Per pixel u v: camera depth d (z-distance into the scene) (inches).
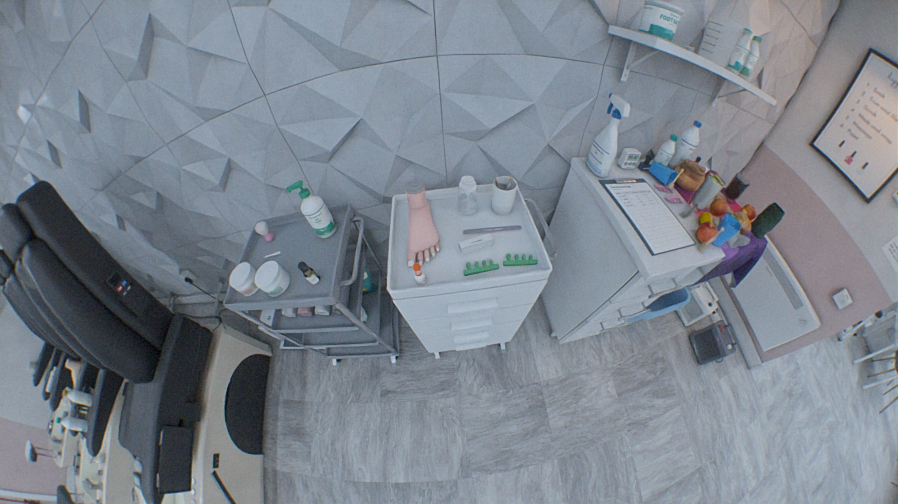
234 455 25.10
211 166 23.71
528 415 39.53
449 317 29.03
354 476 32.24
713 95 23.03
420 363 46.50
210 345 30.87
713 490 21.83
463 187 25.92
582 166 30.10
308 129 24.51
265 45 15.44
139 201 22.10
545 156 33.29
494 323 33.68
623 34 15.94
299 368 44.70
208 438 21.63
